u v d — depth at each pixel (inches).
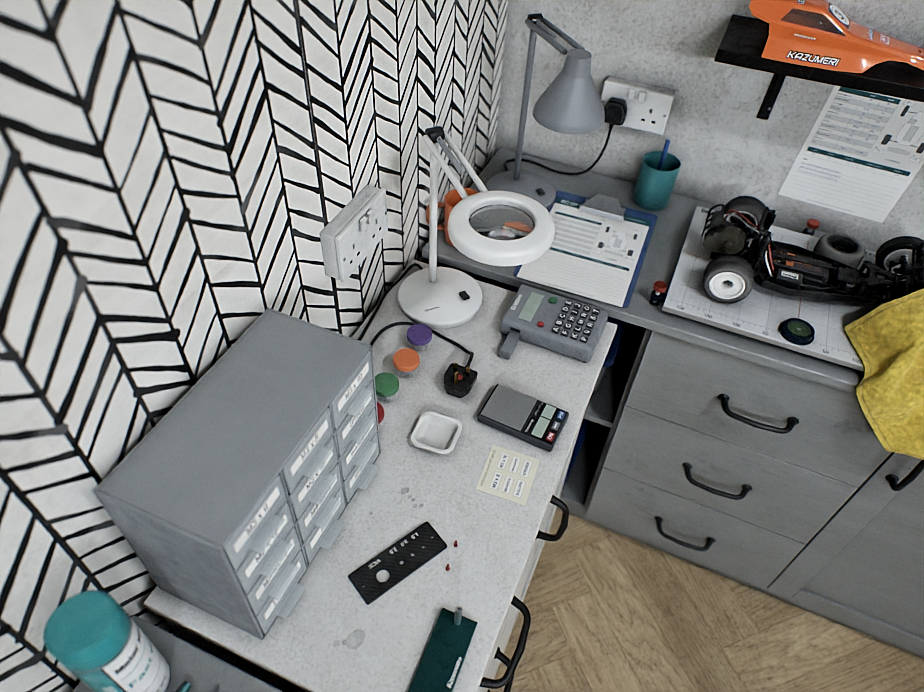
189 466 27.56
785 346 46.19
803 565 60.80
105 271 24.80
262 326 33.20
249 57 28.29
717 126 55.04
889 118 49.80
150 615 35.28
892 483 49.00
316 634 32.35
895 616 60.85
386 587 33.92
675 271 50.74
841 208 55.49
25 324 22.43
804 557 59.99
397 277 52.09
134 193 24.87
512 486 38.38
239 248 31.87
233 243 31.32
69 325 24.10
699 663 63.38
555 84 44.38
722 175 57.61
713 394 51.30
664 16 51.20
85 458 27.03
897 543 54.56
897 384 43.45
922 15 45.13
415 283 48.86
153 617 35.61
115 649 25.67
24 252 21.54
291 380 30.91
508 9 55.56
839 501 53.56
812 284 48.72
